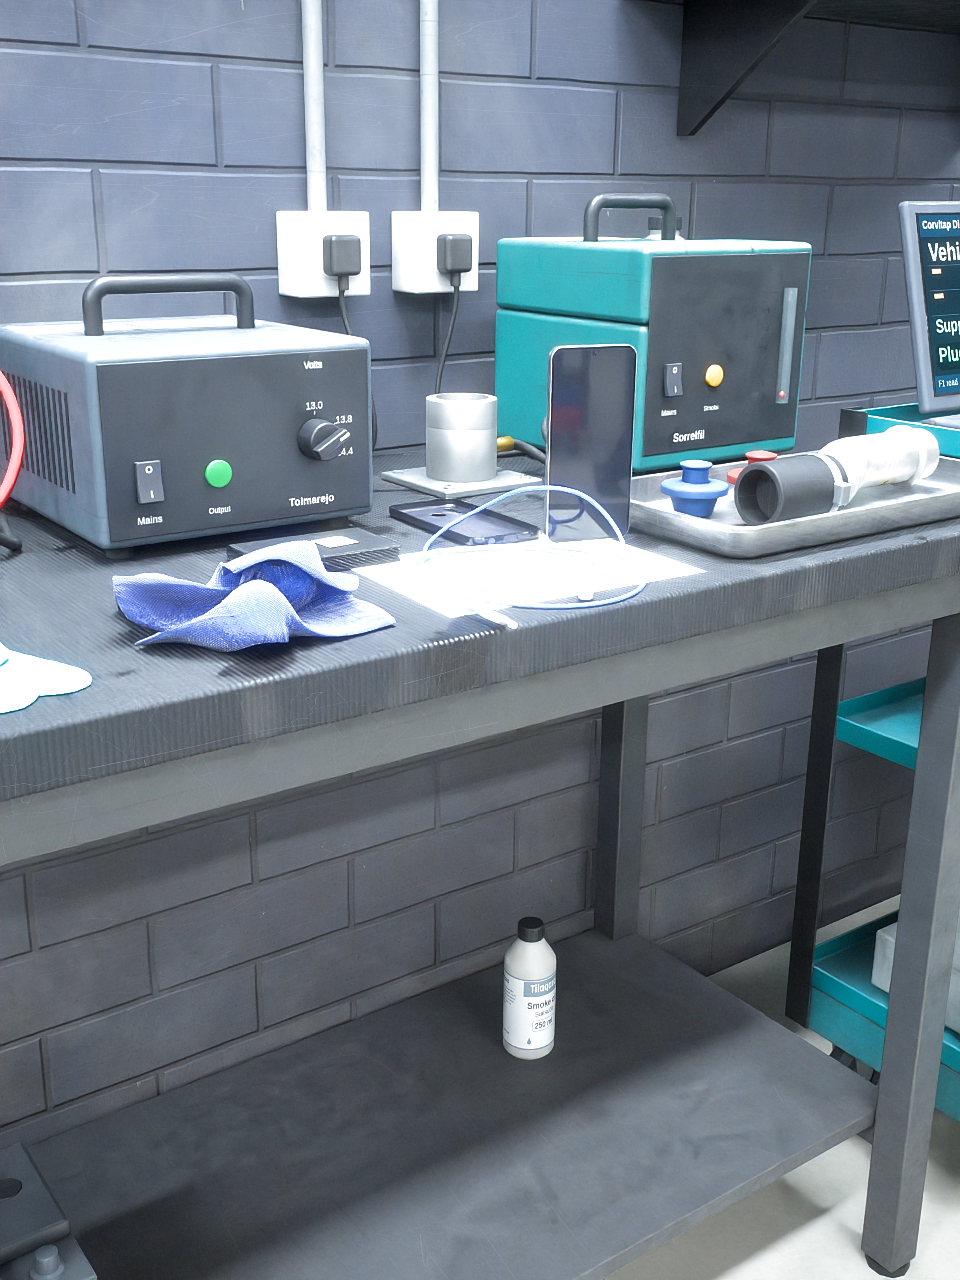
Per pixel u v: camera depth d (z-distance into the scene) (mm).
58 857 1450
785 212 1826
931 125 1949
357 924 1715
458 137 1505
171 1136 1487
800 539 1131
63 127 1261
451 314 1485
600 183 1635
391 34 1427
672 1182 1426
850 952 1861
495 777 1787
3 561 1081
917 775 1404
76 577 1039
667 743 1966
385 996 1774
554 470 1130
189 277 1173
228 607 853
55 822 819
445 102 1485
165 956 1561
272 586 873
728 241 1449
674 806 2011
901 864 2406
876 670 2215
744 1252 1606
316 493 1157
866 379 2012
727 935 2167
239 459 1106
